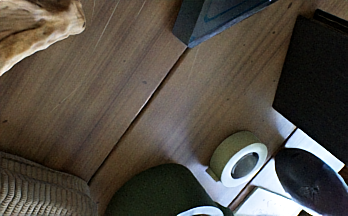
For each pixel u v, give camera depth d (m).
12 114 0.185
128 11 0.185
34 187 0.186
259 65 0.269
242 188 0.377
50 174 0.211
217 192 0.354
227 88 0.265
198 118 0.268
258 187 0.389
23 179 0.184
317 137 0.271
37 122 0.196
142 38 0.199
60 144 0.213
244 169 0.323
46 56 0.176
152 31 0.200
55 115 0.199
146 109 0.235
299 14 0.258
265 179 0.393
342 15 0.286
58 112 0.199
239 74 0.263
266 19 0.243
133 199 0.256
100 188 0.257
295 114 0.286
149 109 0.236
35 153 0.208
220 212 0.269
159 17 0.197
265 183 0.399
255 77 0.275
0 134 0.188
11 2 0.137
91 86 0.200
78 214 0.207
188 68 0.232
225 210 0.348
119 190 0.267
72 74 0.190
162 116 0.246
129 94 0.218
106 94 0.209
